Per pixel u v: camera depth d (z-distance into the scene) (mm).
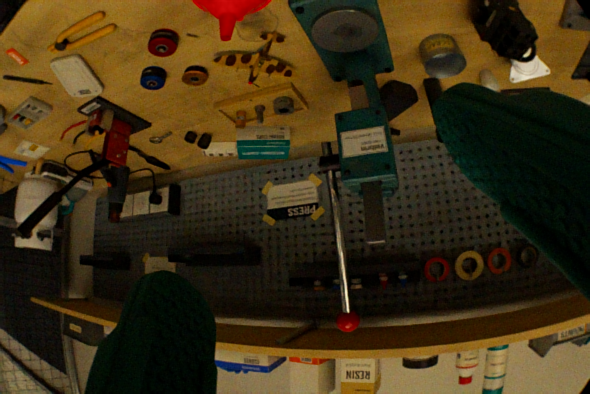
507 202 57
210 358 79
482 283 636
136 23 399
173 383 60
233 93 640
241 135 785
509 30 296
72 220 1365
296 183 890
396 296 743
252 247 855
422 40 455
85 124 701
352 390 580
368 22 389
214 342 84
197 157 991
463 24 397
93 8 342
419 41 461
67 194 1148
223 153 896
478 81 557
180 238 1013
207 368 72
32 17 312
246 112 701
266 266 872
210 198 997
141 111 678
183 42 464
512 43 316
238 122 685
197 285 948
